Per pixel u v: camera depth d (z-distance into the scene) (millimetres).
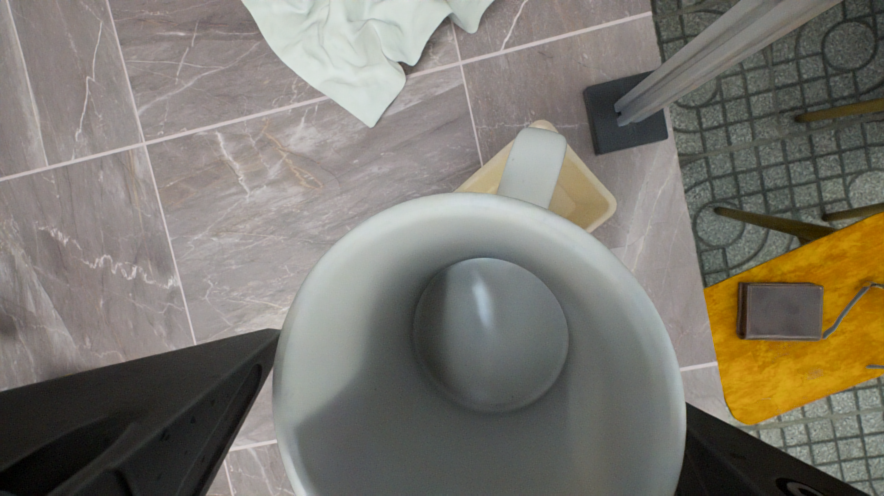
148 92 368
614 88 325
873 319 650
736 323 665
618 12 332
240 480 386
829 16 1014
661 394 73
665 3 1041
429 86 348
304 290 88
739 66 1037
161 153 371
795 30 1022
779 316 637
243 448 384
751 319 640
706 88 1047
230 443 77
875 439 1071
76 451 51
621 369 87
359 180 358
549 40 338
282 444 86
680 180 337
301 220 365
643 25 331
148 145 372
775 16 161
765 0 166
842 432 1076
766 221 866
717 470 71
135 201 376
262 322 374
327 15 314
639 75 322
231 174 367
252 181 366
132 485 51
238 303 375
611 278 76
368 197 359
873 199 1033
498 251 118
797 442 1087
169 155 371
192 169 370
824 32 1017
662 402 73
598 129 328
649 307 74
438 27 344
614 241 344
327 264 88
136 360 72
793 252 652
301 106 358
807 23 1019
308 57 340
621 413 86
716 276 1075
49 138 379
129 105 371
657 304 345
